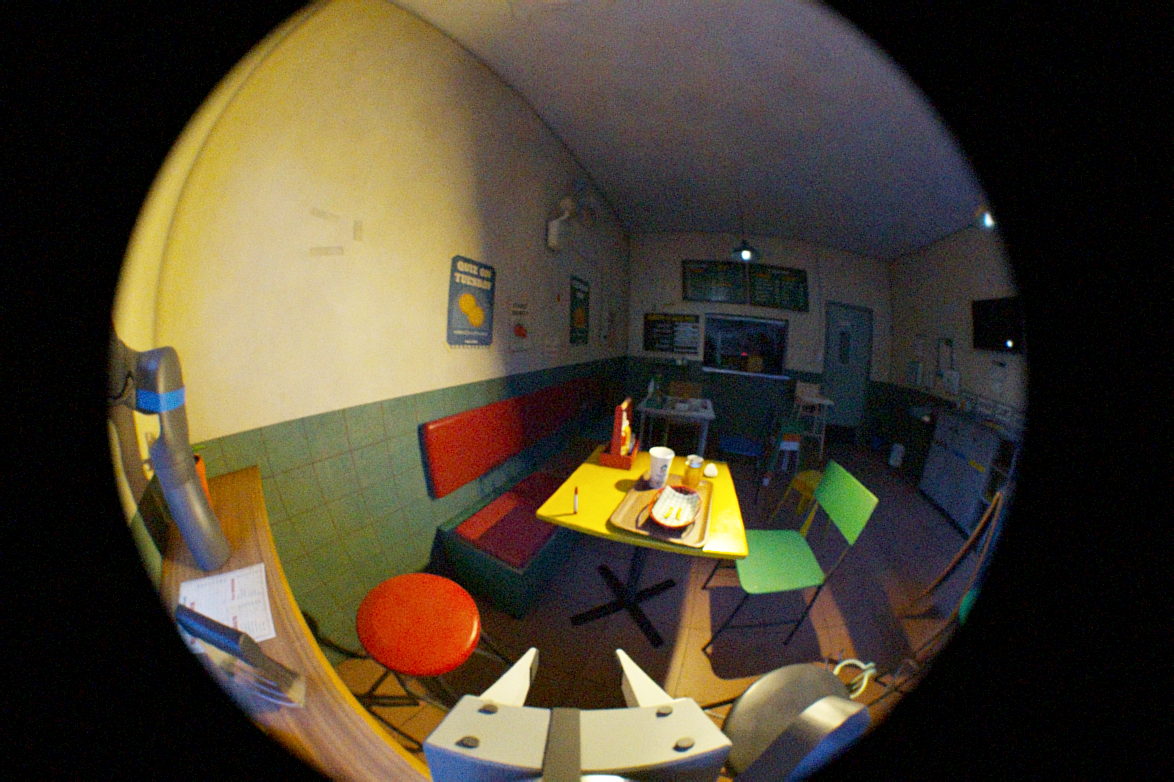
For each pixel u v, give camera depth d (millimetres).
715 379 3466
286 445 467
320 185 415
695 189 2154
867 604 423
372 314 723
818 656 352
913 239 903
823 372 2675
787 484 1933
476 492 1279
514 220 1327
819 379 2726
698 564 1234
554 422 1906
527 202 1402
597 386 2697
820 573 535
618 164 1936
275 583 131
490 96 873
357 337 684
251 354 358
